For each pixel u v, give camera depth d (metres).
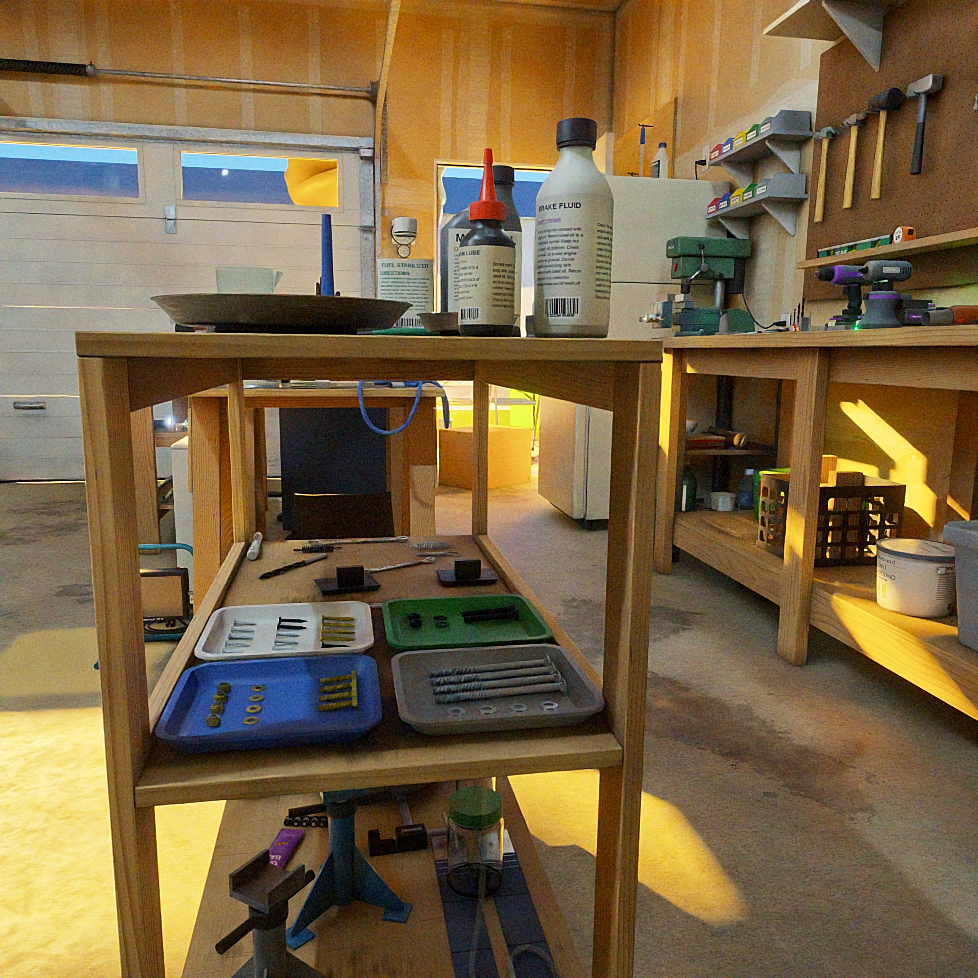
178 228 4.889
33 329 4.834
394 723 0.734
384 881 0.971
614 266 3.603
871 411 2.758
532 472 5.617
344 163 5.001
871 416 2.759
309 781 0.647
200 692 0.786
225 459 2.147
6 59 4.540
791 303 3.234
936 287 2.448
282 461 3.215
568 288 0.649
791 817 1.467
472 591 1.142
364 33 4.945
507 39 5.102
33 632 2.369
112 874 1.286
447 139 5.136
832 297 2.928
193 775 0.641
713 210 3.528
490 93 5.137
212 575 1.941
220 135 4.797
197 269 4.947
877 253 2.519
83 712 1.857
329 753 0.678
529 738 0.708
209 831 1.404
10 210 4.710
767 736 1.778
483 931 0.944
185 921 1.183
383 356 0.602
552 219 0.646
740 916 1.207
